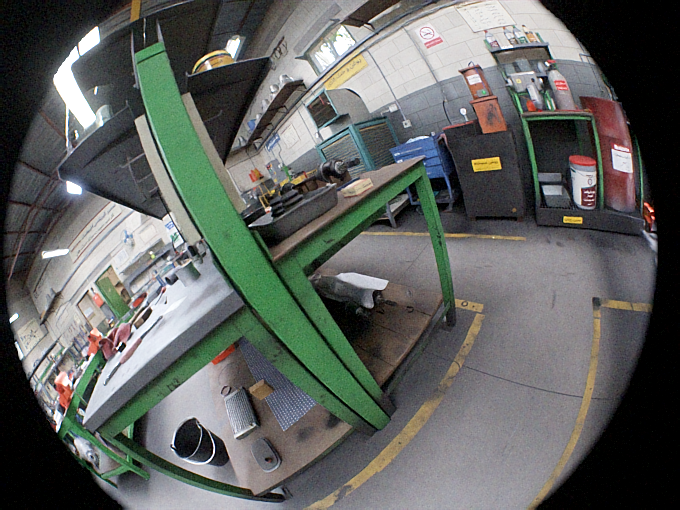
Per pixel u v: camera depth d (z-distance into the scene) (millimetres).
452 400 623
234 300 324
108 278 3706
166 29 169
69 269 2224
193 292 456
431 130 1992
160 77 181
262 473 443
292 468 455
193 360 289
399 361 746
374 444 606
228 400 842
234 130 699
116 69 155
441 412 603
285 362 400
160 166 269
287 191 493
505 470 199
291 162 4598
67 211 2048
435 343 930
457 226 1755
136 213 3659
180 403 1188
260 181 5631
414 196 2593
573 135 643
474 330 853
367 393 605
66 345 1750
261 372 1000
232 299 322
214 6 192
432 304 907
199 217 280
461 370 721
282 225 434
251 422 678
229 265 314
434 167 1806
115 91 235
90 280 2779
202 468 582
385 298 1118
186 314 330
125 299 4411
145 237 3881
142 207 737
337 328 473
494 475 213
